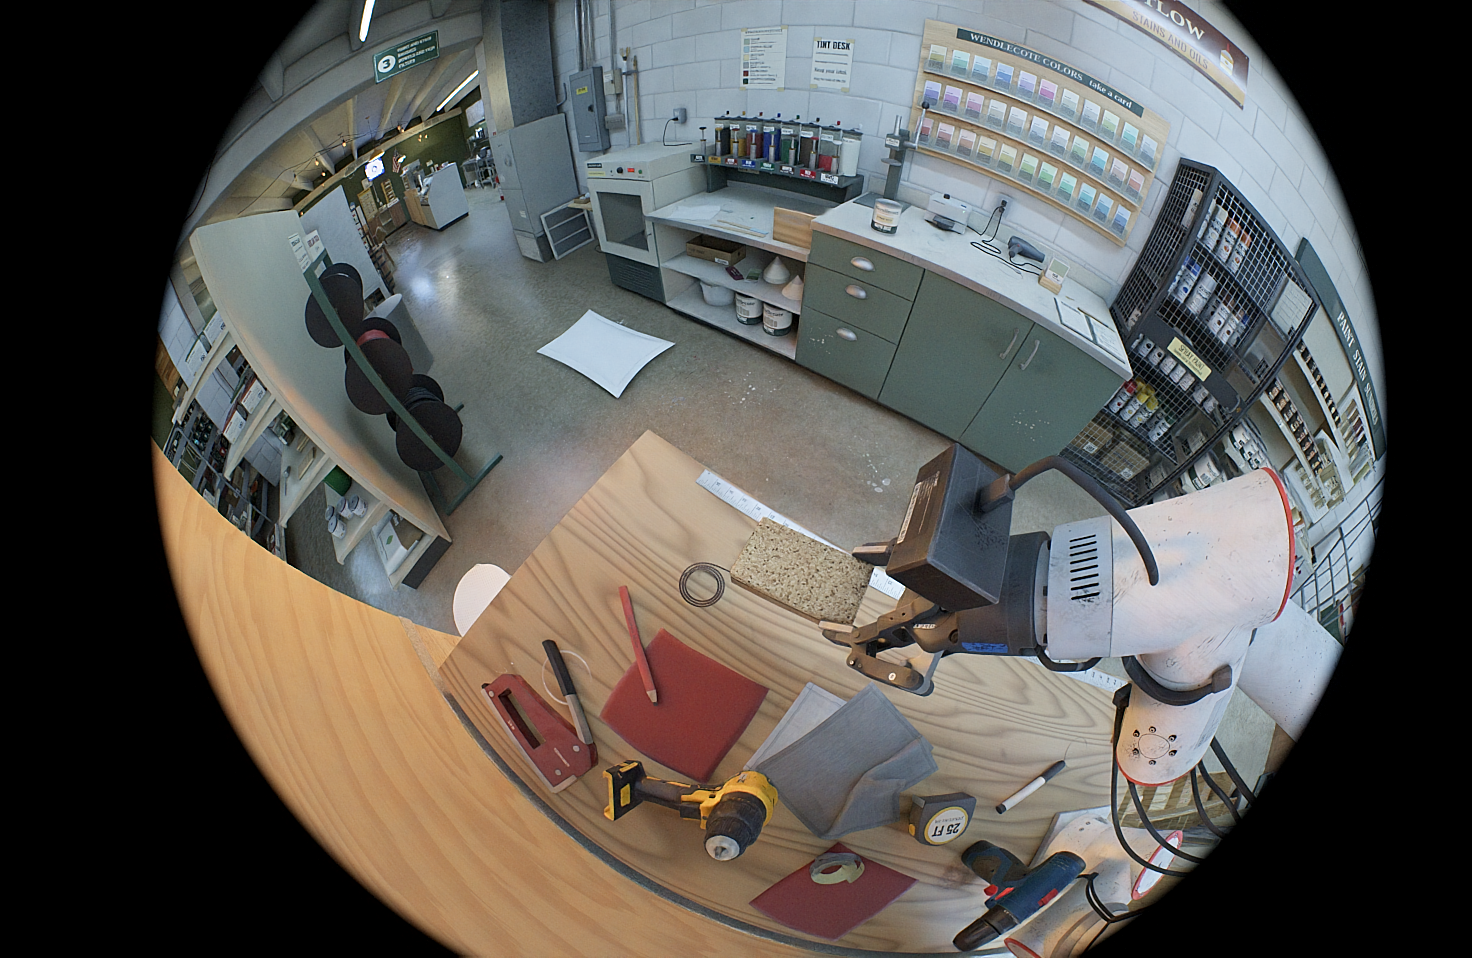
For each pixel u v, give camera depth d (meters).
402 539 1.005
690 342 2.132
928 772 0.290
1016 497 1.545
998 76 0.823
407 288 2.925
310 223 0.760
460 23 0.836
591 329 2.017
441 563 1.164
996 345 1.193
